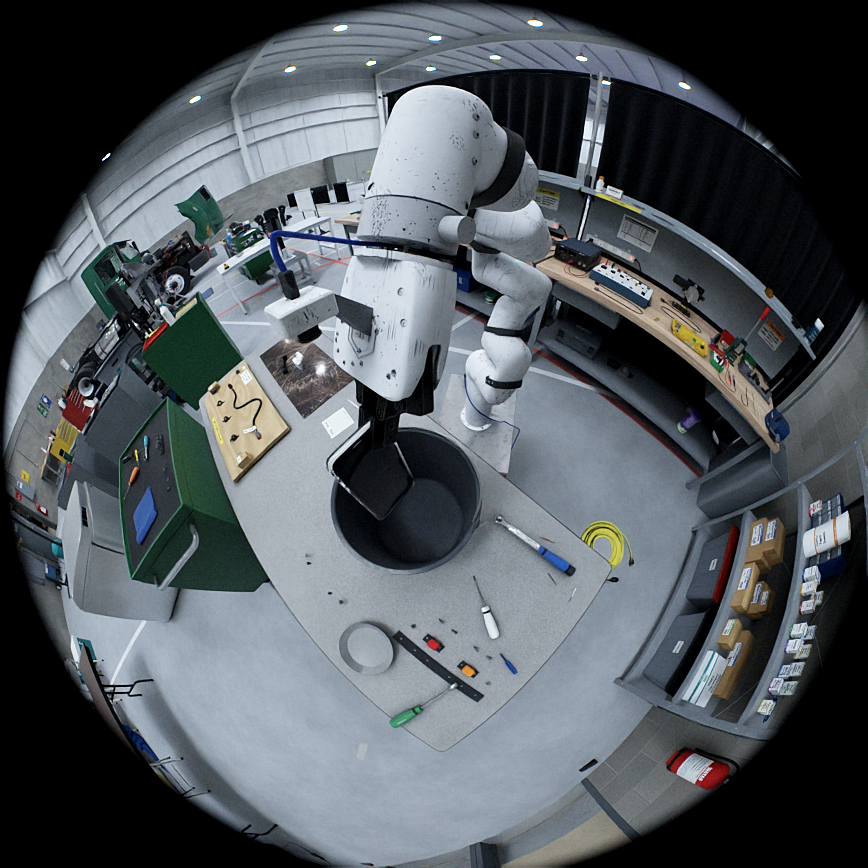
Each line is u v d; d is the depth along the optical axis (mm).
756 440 782
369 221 121
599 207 1103
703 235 766
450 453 550
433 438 540
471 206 172
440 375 194
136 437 643
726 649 452
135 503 506
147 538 453
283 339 1130
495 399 682
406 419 867
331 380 965
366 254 133
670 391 1612
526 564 637
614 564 1213
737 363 910
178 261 3505
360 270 155
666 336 949
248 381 969
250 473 778
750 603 496
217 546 695
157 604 840
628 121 467
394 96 1000
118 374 968
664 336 956
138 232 3528
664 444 1605
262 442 811
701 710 329
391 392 174
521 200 158
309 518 706
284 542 667
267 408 885
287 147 6558
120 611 491
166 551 487
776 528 538
